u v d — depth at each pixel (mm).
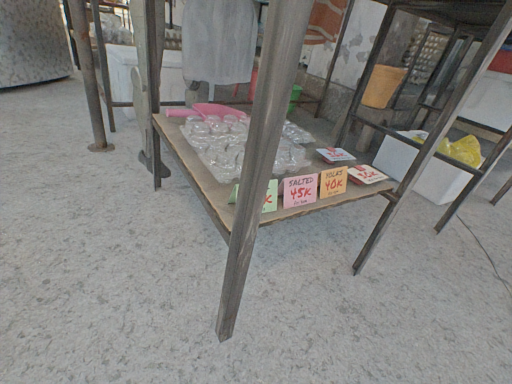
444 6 915
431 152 554
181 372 501
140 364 501
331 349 586
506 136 833
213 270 713
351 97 1948
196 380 494
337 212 1052
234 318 525
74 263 659
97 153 1123
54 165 997
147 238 769
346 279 765
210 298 641
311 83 2226
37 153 1046
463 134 2587
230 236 414
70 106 1507
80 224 771
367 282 769
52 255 668
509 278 891
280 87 267
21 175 914
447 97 2760
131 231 781
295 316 639
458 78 3027
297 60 259
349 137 1895
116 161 1095
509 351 657
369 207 1126
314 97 2146
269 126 289
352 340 612
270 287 698
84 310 567
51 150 1081
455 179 1164
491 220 1211
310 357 564
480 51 470
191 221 863
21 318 533
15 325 521
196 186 524
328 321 643
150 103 783
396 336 640
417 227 1058
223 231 444
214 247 784
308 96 2189
